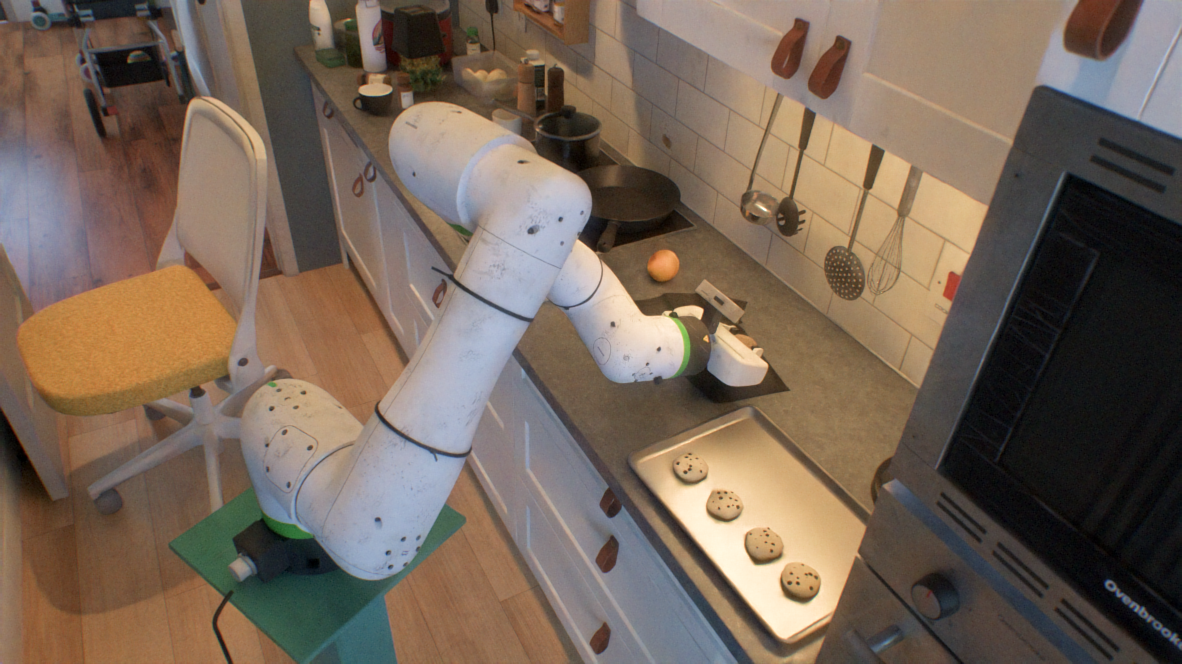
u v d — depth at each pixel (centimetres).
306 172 311.1
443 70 268.7
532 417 171.5
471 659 202.6
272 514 105.8
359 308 315.9
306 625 105.1
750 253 184.7
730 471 132.1
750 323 164.4
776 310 168.3
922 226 139.6
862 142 146.4
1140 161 50.9
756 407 142.0
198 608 210.9
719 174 186.9
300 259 330.2
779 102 153.8
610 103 222.0
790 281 174.8
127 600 212.0
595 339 127.4
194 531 116.1
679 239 189.3
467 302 87.5
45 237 347.5
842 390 149.2
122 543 225.9
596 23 217.1
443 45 242.7
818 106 108.8
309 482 93.9
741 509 124.6
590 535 162.1
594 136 208.9
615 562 150.0
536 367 151.1
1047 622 68.8
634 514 127.2
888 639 83.0
